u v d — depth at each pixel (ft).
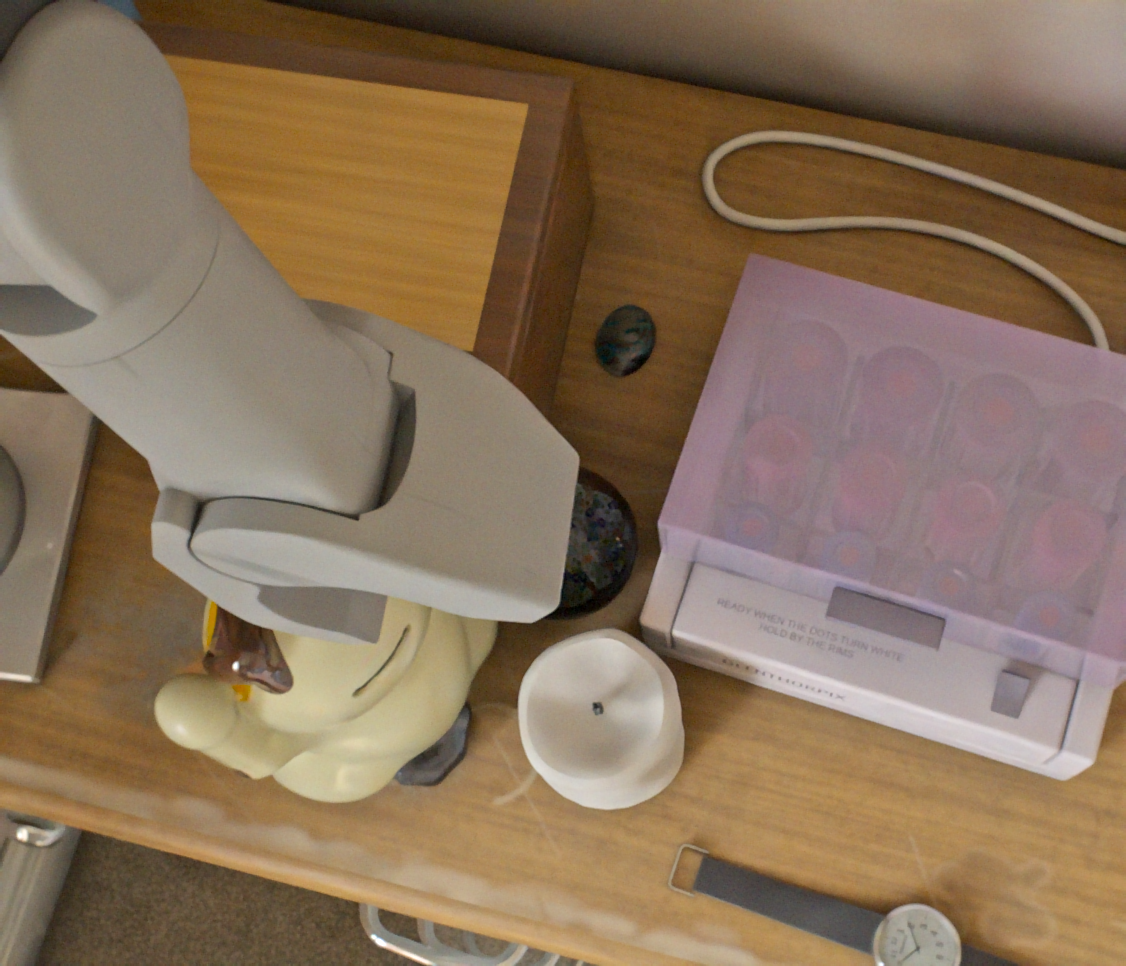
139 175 1.229
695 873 2.455
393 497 1.610
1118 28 2.508
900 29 2.652
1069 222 2.737
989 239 2.747
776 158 2.812
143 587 2.631
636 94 2.862
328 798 2.397
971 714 2.304
